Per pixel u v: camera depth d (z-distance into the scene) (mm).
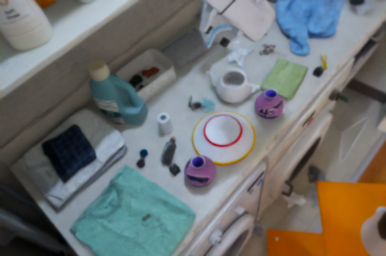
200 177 906
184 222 884
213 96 1163
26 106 1049
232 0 579
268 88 1119
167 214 912
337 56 1190
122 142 1047
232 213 1055
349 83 2162
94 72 943
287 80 1120
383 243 764
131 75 1263
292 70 1141
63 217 972
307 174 1867
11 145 1063
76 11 768
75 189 976
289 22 1269
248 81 1086
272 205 1804
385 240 749
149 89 1163
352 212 890
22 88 1003
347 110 2094
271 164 1107
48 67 1033
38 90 1051
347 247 841
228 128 1015
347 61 1240
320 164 1904
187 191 964
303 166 1558
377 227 778
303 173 1887
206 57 1285
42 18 682
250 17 623
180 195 960
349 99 2054
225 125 1023
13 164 1114
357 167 1862
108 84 986
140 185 979
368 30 1249
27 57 693
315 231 1691
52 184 1008
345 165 1879
